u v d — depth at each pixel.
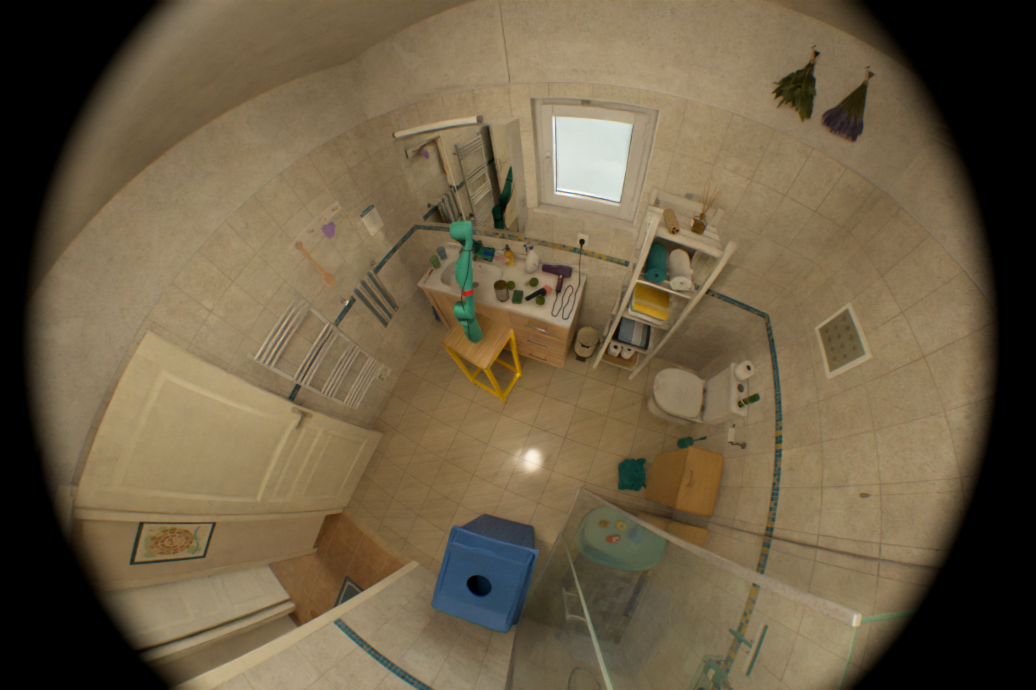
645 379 2.067
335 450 1.531
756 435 0.931
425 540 1.569
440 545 1.543
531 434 1.975
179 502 0.401
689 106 0.540
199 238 0.513
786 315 0.900
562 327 1.557
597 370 2.183
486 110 0.901
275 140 0.653
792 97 0.259
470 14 0.474
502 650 0.764
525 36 0.533
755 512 0.686
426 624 0.810
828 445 0.442
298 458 1.193
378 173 1.367
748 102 0.397
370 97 0.917
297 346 1.230
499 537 1.138
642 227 1.134
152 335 0.345
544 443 1.923
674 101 0.554
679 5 0.248
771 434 0.813
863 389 0.345
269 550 0.972
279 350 1.047
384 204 1.547
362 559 1.455
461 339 1.525
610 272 1.569
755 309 1.125
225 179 0.524
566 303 1.563
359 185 1.275
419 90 0.857
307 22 0.210
